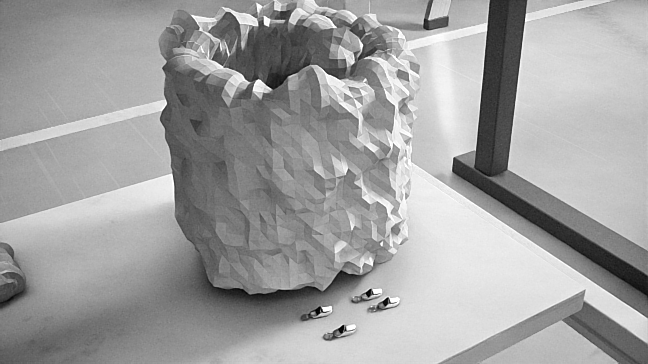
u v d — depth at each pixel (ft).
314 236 1.958
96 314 2.108
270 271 2.022
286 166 1.834
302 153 1.818
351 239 2.036
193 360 1.939
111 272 2.282
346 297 2.156
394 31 2.125
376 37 2.122
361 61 1.888
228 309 2.118
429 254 2.333
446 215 2.530
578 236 3.395
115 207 2.617
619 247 3.288
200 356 1.952
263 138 1.812
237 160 1.843
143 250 2.382
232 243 1.969
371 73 1.856
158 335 2.027
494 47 3.553
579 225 3.449
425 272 2.252
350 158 1.889
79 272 2.285
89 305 2.144
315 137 1.837
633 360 2.108
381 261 2.190
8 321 2.087
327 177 1.839
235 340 2.004
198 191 1.971
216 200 1.936
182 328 2.050
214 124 1.799
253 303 2.140
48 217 2.567
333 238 1.969
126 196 2.682
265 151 1.819
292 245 1.993
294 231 1.960
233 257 2.024
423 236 2.422
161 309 2.123
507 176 3.865
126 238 2.444
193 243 2.224
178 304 2.142
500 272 2.244
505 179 3.838
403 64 1.999
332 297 2.157
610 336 2.163
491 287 2.182
